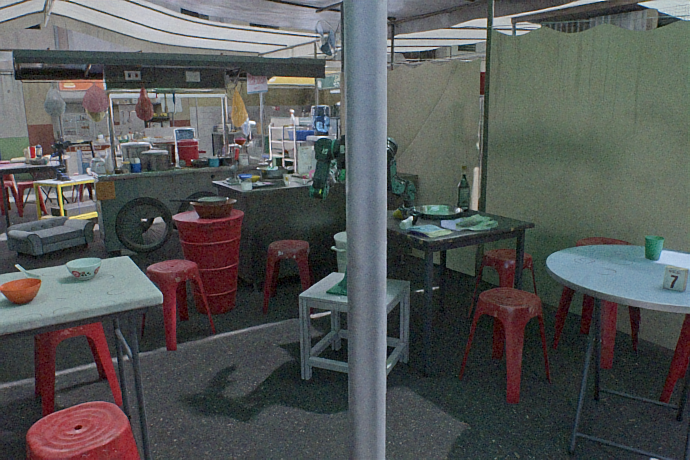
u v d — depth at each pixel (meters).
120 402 2.491
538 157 3.557
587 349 2.190
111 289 1.894
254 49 9.443
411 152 4.725
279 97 14.264
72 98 11.241
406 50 11.167
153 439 2.229
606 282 1.894
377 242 0.610
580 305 3.419
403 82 4.710
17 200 7.334
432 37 8.803
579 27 5.914
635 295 1.757
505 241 3.902
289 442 2.205
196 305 3.643
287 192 3.937
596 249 2.337
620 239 3.106
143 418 1.981
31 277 2.028
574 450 2.079
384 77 0.578
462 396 2.542
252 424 2.336
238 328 3.382
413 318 3.508
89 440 1.489
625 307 3.122
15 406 2.478
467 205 3.213
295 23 6.694
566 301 2.944
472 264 4.272
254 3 5.743
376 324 0.631
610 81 3.028
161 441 2.215
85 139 9.896
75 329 2.342
